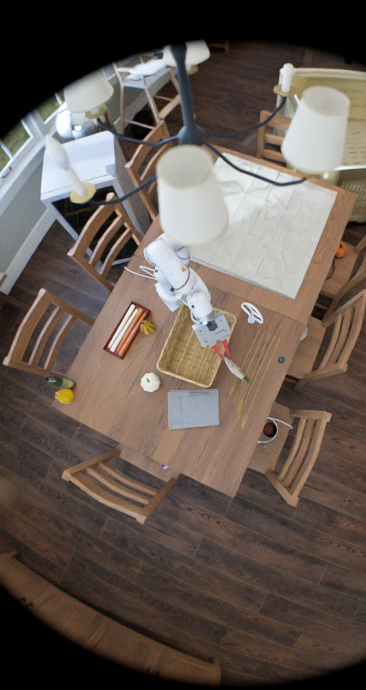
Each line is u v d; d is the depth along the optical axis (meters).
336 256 1.831
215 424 1.330
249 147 2.595
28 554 1.890
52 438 2.068
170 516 1.963
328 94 0.464
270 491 1.996
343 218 1.566
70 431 2.079
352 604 1.827
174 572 1.885
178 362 1.399
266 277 1.482
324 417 1.166
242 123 2.666
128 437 1.335
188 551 1.915
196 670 1.526
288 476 1.257
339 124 0.457
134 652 1.488
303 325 1.441
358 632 1.778
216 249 1.515
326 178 1.770
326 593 1.849
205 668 1.572
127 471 2.024
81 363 1.406
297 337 1.429
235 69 2.877
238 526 1.950
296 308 1.459
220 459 1.315
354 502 1.976
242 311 1.457
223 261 1.502
